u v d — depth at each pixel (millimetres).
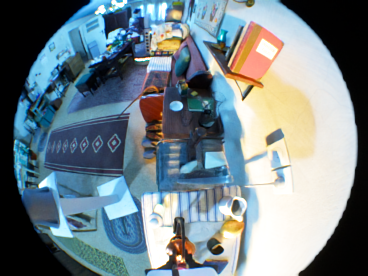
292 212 157
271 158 282
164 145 386
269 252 158
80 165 1007
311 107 119
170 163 367
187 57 866
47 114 875
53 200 157
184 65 969
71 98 1386
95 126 1236
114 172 1074
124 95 1480
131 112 1383
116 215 885
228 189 342
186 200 316
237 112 503
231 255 238
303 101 143
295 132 191
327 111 67
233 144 562
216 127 692
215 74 712
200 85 819
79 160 1026
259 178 348
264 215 275
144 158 1188
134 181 1081
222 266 201
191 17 1177
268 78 256
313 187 110
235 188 346
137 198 1019
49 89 709
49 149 908
